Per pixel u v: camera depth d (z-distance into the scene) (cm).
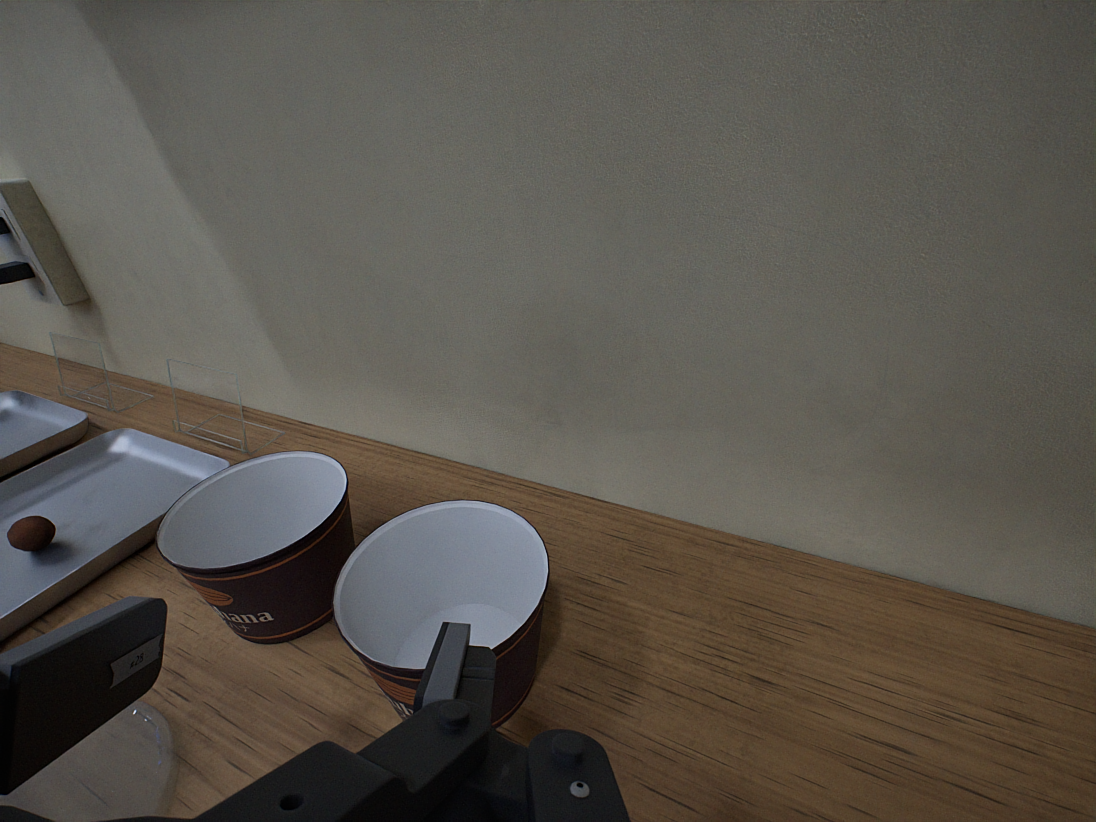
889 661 25.0
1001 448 24.0
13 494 39.8
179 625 29.4
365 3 27.1
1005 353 22.2
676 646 26.4
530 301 31.5
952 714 22.7
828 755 21.7
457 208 30.6
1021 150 19.0
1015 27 17.6
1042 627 26.0
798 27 20.1
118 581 32.6
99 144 42.5
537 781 7.1
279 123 33.4
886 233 22.0
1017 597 27.1
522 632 20.3
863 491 28.0
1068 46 17.3
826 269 23.7
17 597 31.7
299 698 25.3
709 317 27.1
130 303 52.6
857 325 24.2
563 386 33.5
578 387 33.0
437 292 34.3
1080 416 22.1
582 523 34.4
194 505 28.8
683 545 32.2
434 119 28.5
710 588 29.3
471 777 7.7
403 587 26.7
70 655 9.9
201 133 36.8
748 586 29.2
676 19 21.6
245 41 31.5
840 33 19.6
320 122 31.9
